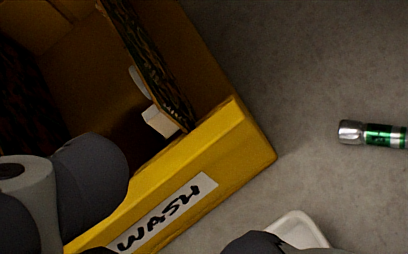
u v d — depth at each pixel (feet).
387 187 1.173
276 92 1.311
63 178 0.451
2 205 0.392
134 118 1.384
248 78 1.344
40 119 1.321
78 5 1.473
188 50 1.387
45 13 1.437
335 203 1.198
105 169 0.484
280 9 1.366
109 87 1.433
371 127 1.176
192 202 1.193
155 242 1.247
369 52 1.265
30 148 1.181
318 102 1.271
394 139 1.155
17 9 1.385
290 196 1.233
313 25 1.327
